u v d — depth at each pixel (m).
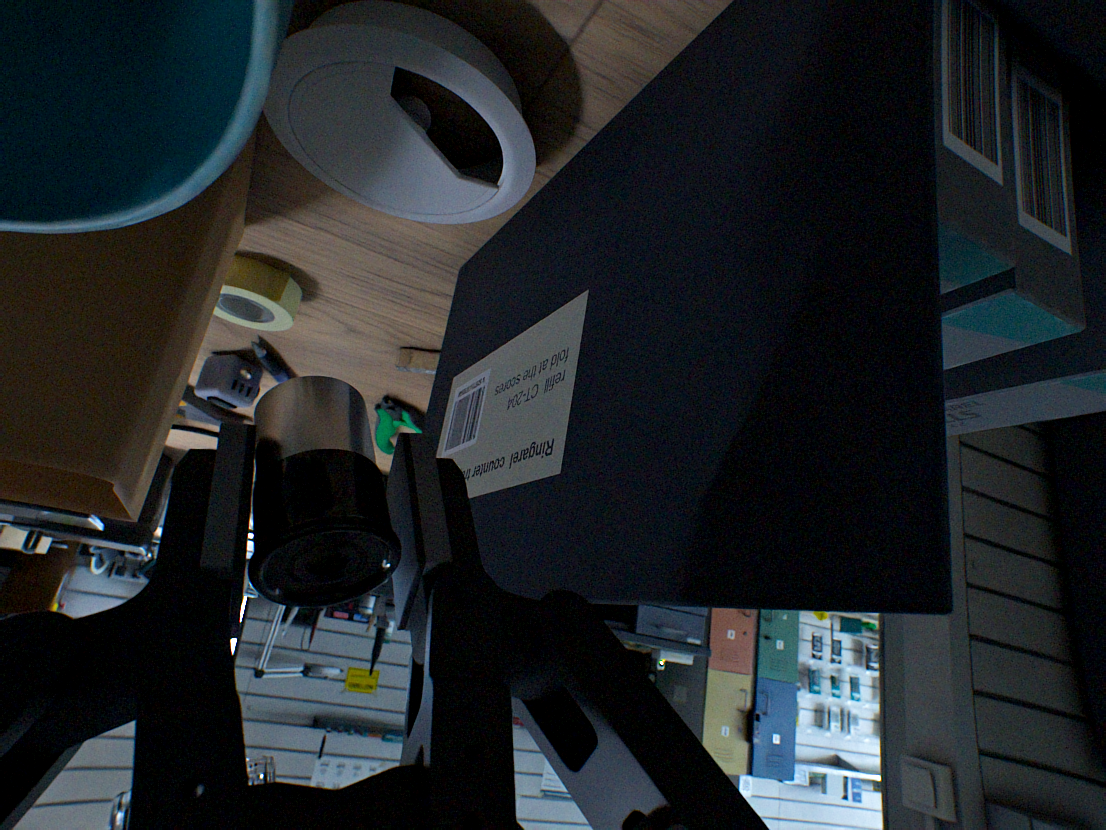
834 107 0.146
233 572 0.118
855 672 4.564
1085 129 0.198
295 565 0.134
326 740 3.119
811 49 0.158
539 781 3.492
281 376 0.542
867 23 0.145
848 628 4.323
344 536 0.132
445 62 0.207
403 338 0.457
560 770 0.129
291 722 3.076
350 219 0.333
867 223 0.128
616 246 0.212
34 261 0.204
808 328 0.133
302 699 3.125
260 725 3.021
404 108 0.243
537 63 0.229
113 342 0.206
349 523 0.128
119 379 0.205
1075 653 1.512
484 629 0.121
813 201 0.142
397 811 0.096
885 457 0.110
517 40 0.221
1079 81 0.203
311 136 0.245
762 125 0.166
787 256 0.144
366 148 0.246
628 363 0.185
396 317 0.428
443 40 0.215
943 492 0.101
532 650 0.126
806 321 0.134
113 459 0.202
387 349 0.479
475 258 0.339
